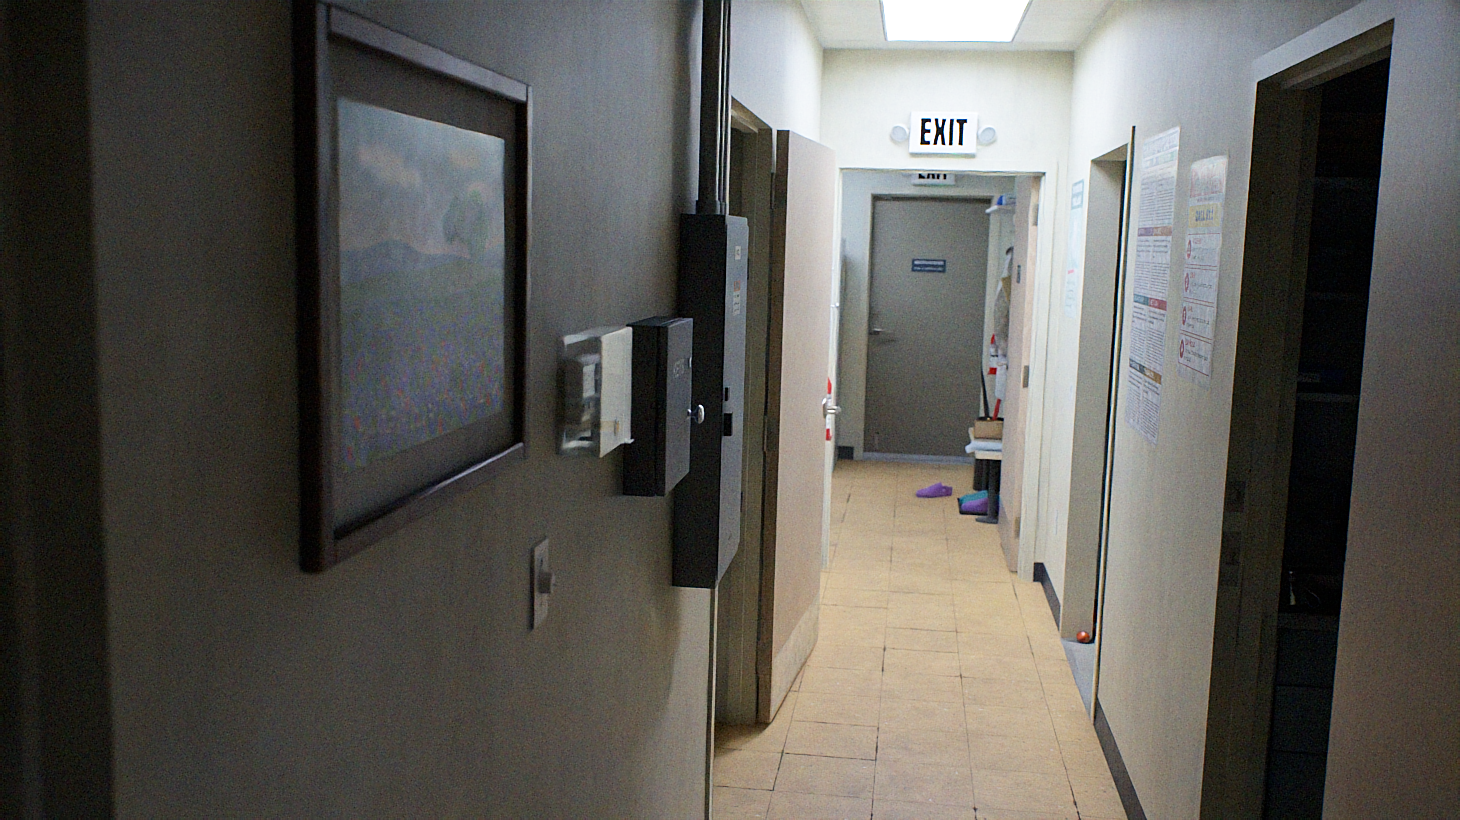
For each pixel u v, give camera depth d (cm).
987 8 530.1
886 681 511.6
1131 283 438.1
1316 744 309.2
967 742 451.3
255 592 102.1
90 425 79.7
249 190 98.4
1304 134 281.3
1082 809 400.2
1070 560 570.6
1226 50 316.0
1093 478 564.9
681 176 277.8
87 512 80.4
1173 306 366.0
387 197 122.5
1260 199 284.1
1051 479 649.4
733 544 311.6
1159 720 359.2
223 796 98.6
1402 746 159.9
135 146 81.8
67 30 76.7
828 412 523.8
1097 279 554.3
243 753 101.4
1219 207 315.5
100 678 81.8
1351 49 232.8
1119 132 471.5
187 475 91.7
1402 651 162.3
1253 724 298.6
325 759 116.1
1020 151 644.4
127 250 81.4
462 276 143.8
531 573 178.0
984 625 590.4
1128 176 447.0
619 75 216.8
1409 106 173.8
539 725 185.9
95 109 77.6
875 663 533.0
